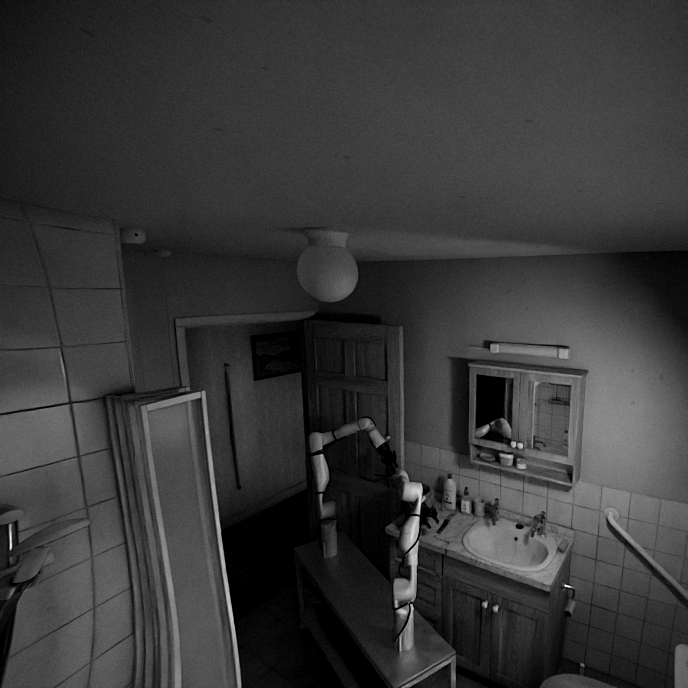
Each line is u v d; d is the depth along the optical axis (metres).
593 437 2.317
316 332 3.051
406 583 1.841
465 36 0.315
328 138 0.545
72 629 1.173
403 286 2.796
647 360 2.127
